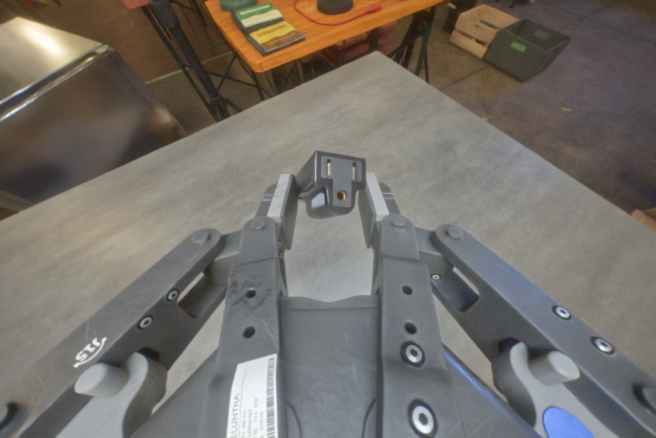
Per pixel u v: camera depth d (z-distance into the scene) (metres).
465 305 0.071
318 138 0.511
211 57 2.008
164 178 0.478
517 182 0.430
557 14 2.057
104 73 0.701
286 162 0.482
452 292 0.075
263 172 0.473
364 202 0.100
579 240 0.372
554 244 0.371
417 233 0.078
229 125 0.546
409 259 0.058
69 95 0.654
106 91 0.723
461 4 1.792
